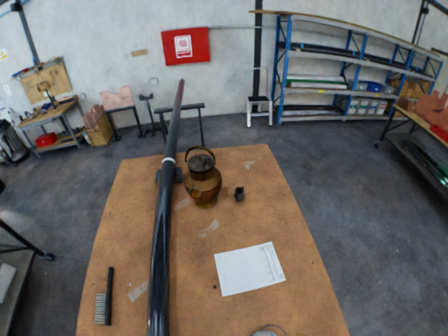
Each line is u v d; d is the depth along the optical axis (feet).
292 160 9.017
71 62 8.687
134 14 7.786
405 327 3.046
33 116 8.854
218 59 10.296
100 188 8.087
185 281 2.516
